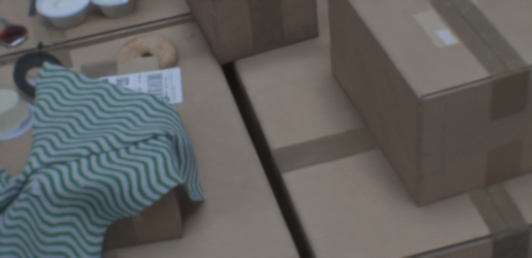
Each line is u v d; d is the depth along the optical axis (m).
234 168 1.400
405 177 1.332
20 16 1.710
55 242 1.241
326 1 1.669
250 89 1.521
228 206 1.348
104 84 1.360
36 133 1.297
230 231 1.315
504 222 1.286
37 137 1.291
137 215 1.275
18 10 1.724
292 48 1.585
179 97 1.329
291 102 1.492
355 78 1.421
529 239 1.292
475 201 1.317
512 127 1.280
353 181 1.363
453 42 1.270
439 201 1.323
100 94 1.345
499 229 1.279
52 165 1.253
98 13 1.699
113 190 1.229
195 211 1.346
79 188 1.228
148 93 1.340
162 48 1.573
